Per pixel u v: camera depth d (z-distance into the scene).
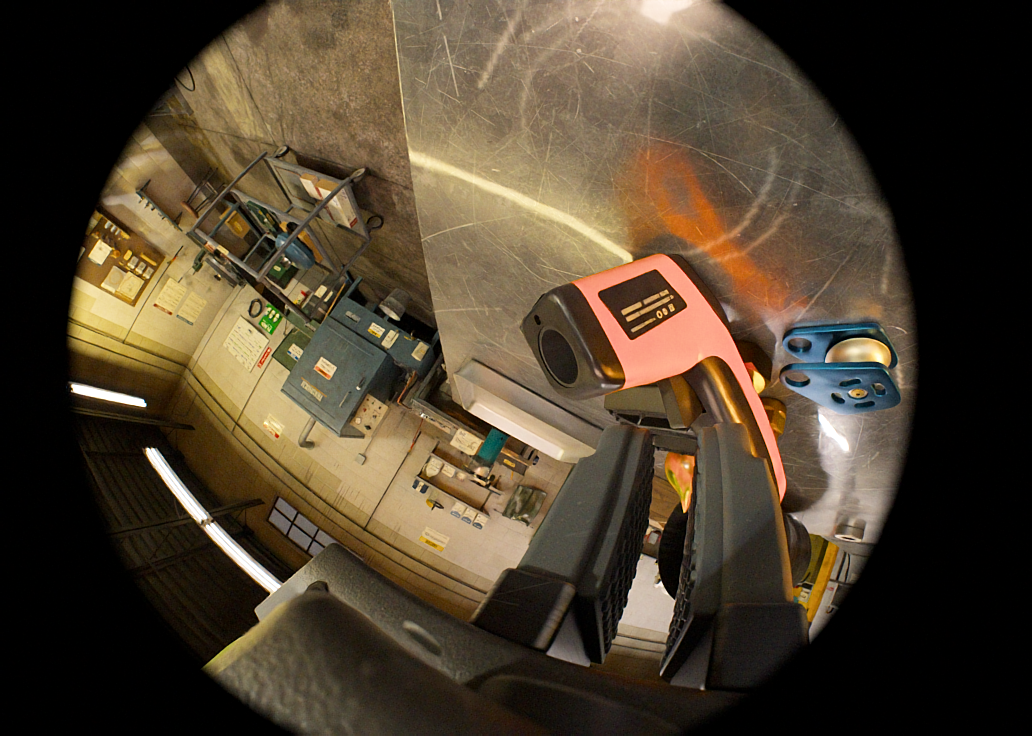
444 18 0.064
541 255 0.176
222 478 3.353
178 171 2.092
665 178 0.090
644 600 3.492
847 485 0.158
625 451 0.056
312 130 1.303
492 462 0.997
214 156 2.128
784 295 0.094
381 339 3.239
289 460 3.605
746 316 0.119
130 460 2.192
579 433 0.436
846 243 0.056
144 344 2.678
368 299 4.194
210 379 3.713
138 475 2.166
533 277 0.201
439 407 4.032
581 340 0.093
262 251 4.376
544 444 0.832
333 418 2.924
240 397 3.723
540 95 0.085
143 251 2.143
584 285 0.098
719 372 0.106
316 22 0.615
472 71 0.084
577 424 0.441
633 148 0.087
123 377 2.417
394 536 3.521
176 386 3.566
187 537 2.130
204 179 2.532
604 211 0.122
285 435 3.690
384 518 3.572
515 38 0.066
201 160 2.316
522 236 0.169
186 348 3.565
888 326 0.059
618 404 0.269
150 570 1.335
